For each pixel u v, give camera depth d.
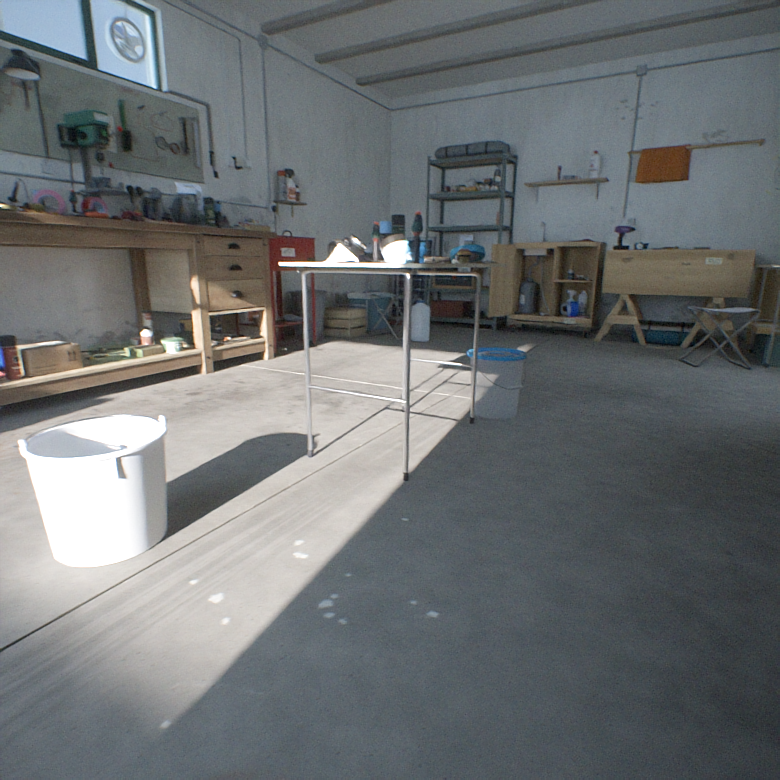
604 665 0.904
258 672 0.883
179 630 0.982
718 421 2.312
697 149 4.524
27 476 1.672
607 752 0.744
